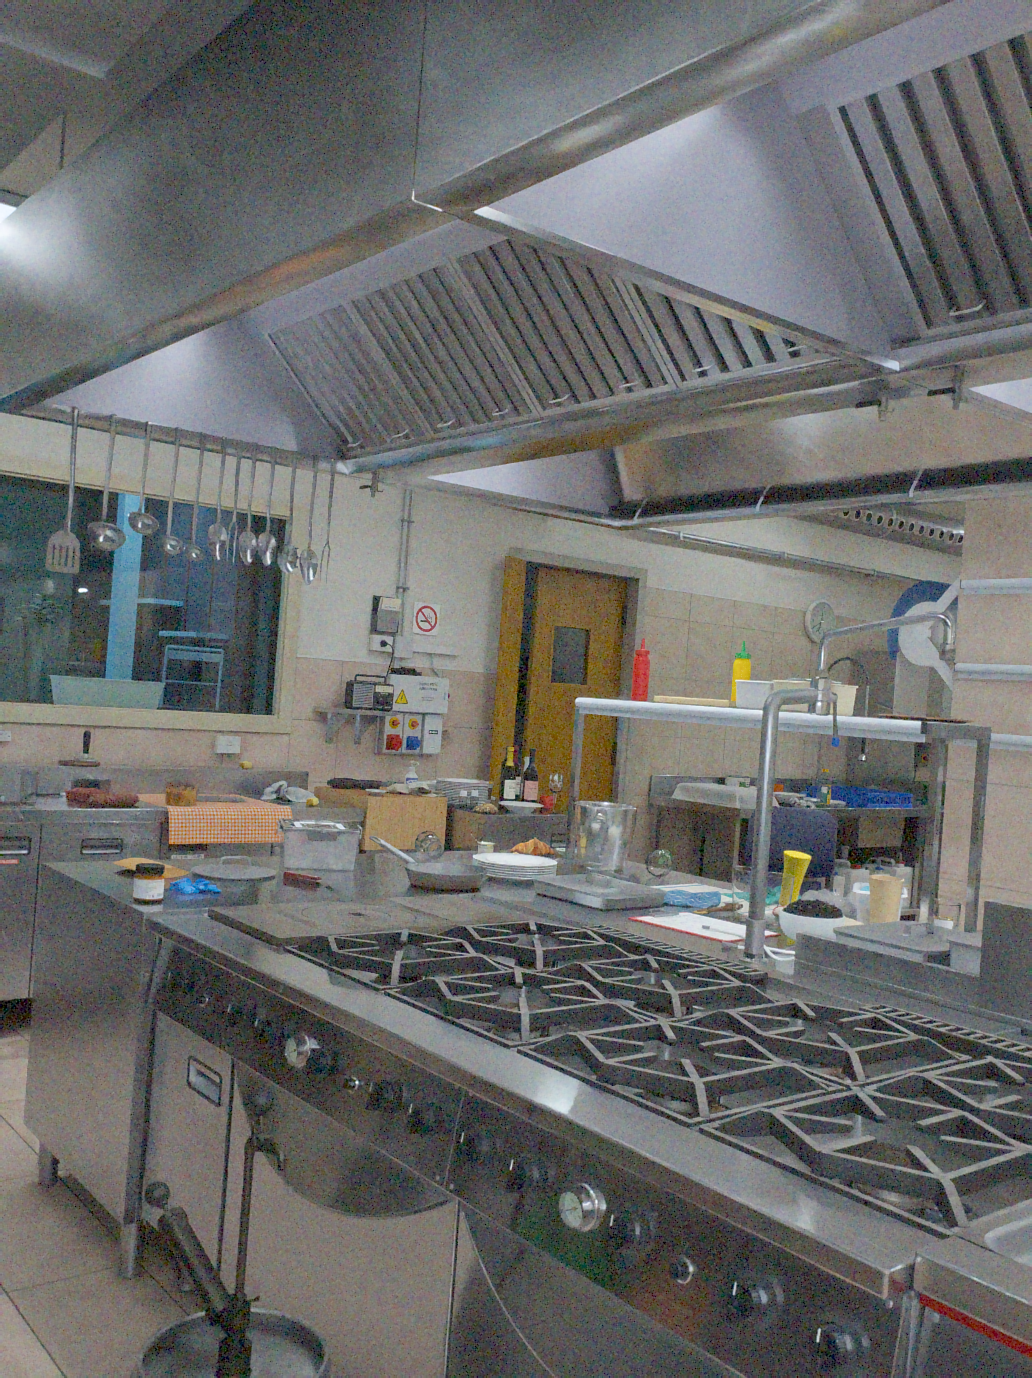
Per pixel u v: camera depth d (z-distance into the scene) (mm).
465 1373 1906
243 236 2143
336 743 6282
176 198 2390
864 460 3835
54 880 3352
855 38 1231
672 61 1328
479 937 2723
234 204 2180
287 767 6114
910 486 3824
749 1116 1684
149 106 2532
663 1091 1808
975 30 1911
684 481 4431
